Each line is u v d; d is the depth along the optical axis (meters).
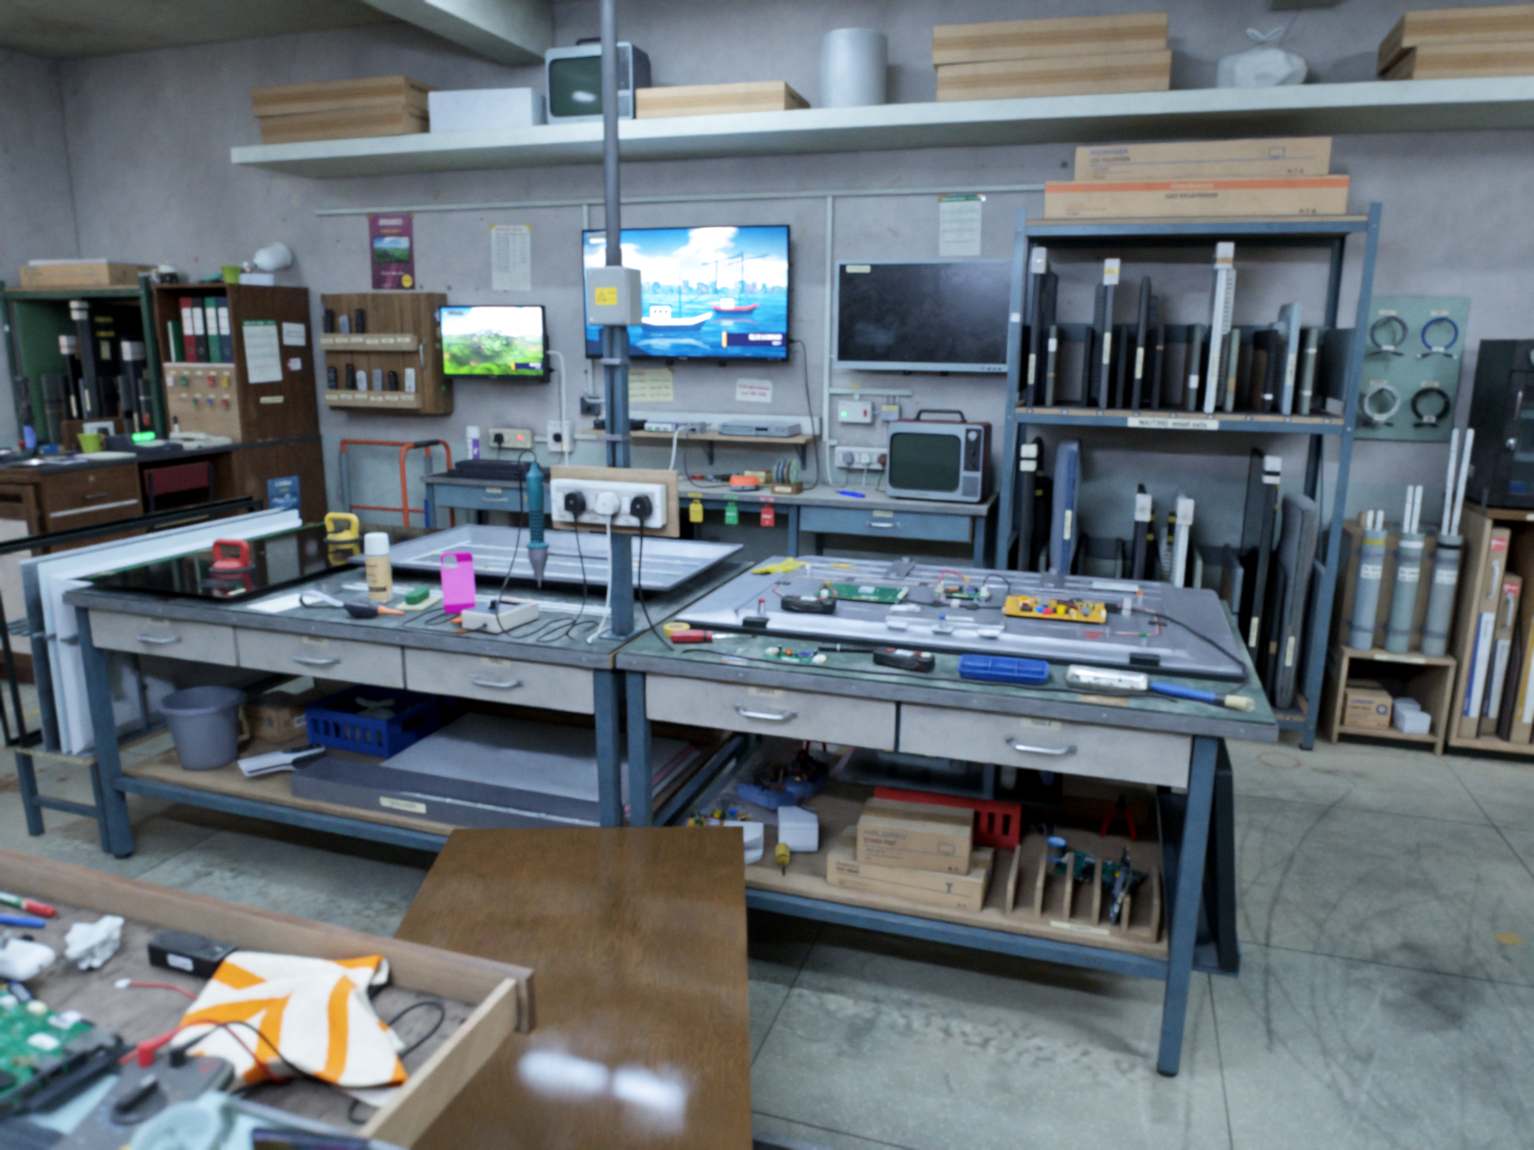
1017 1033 2.182
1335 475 4.011
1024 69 3.600
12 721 3.852
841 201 4.371
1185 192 3.494
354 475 5.435
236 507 3.526
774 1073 2.056
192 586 2.606
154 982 1.162
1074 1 3.942
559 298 4.863
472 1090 1.380
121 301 5.679
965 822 2.226
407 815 2.568
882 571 2.781
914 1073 2.060
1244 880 2.811
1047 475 4.349
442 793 2.680
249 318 4.931
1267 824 3.141
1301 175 3.385
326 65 4.982
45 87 5.430
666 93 4.013
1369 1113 1.949
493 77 4.732
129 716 2.948
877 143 4.133
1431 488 3.917
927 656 2.084
